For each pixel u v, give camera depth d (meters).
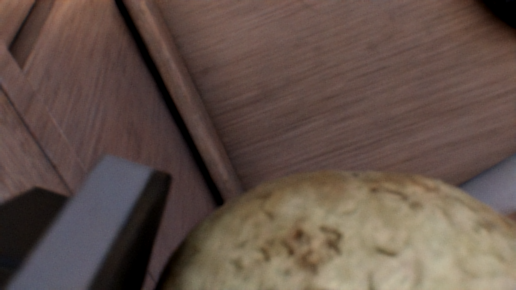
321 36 0.430
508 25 0.415
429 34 0.436
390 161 0.488
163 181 0.062
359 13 0.424
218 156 0.434
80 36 0.294
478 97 0.466
